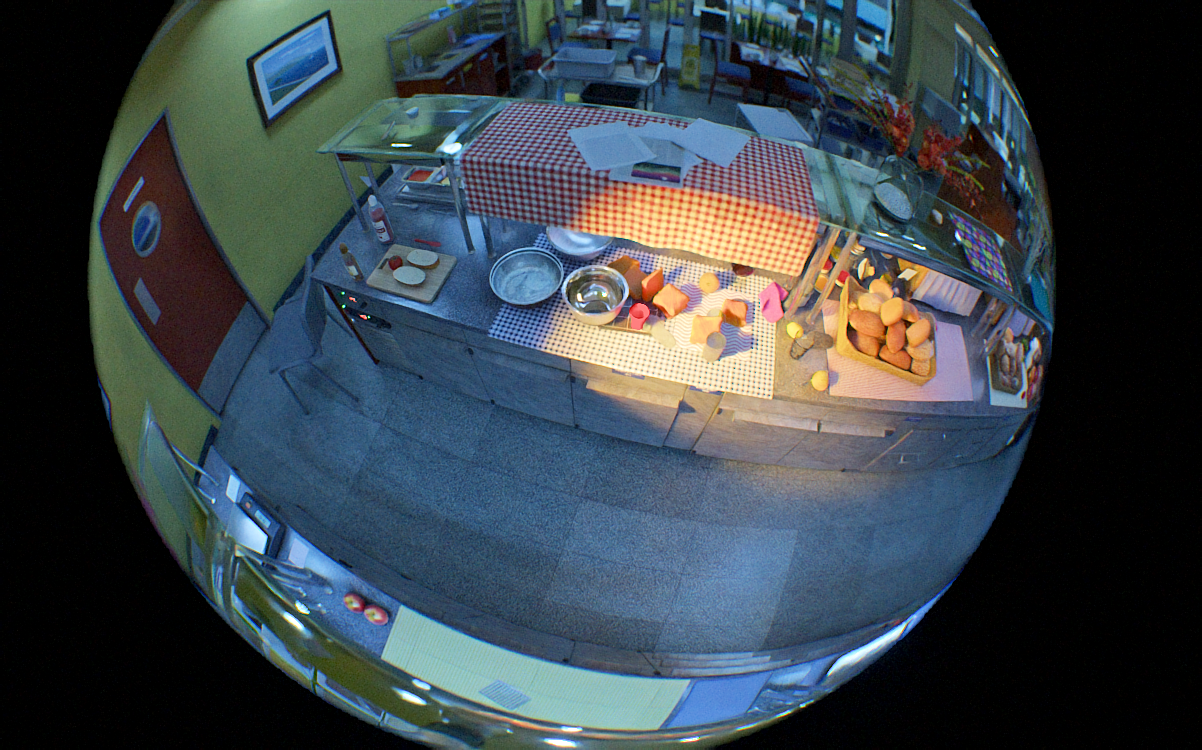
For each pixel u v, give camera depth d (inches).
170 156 53.78
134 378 42.86
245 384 91.22
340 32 100.86
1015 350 38.12
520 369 67.23
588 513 73.59
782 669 22.79
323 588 31.36
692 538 68.18
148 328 53.15
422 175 84.85
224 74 62.48
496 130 57.84
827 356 54.99
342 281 69.26
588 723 21.27
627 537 69.69
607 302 63.54
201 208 69.87
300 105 97.38
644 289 62.01
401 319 72.51
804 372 53.78
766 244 48.47
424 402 90.63
